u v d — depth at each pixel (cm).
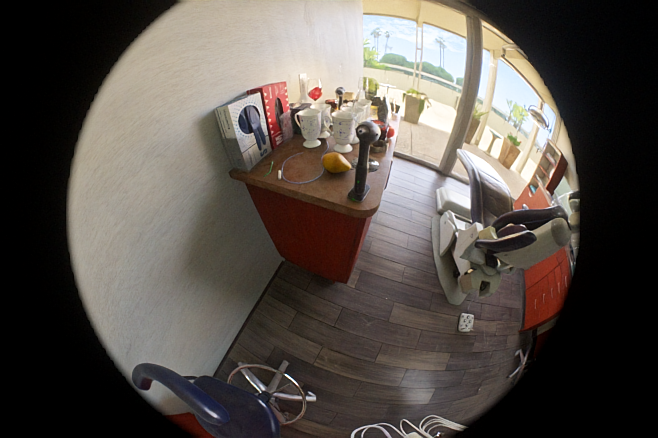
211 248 54.9
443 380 48.3
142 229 25.7
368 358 74.4
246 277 82.0
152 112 18.6
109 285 11.4
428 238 129.0
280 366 65.7
